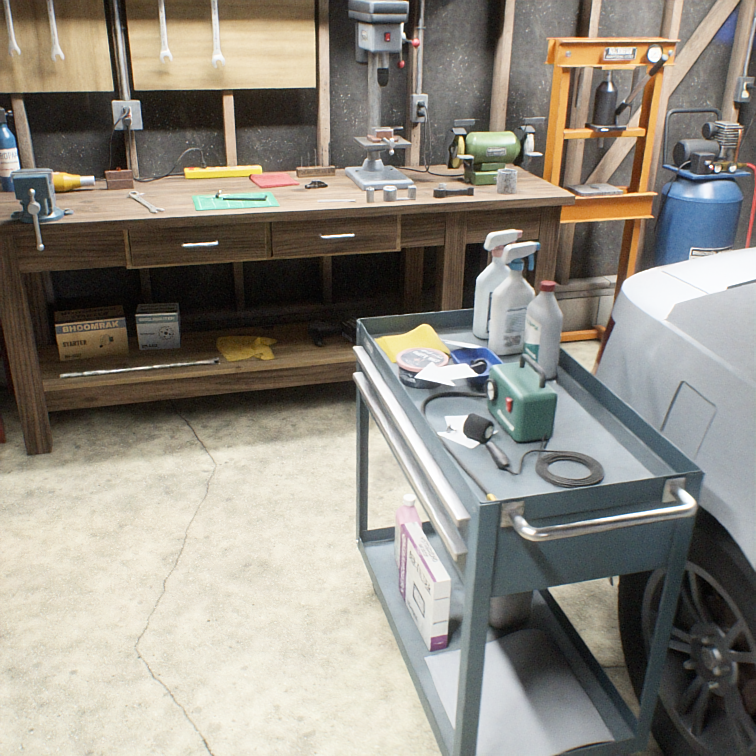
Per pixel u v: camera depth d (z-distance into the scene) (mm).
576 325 4396
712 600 1773
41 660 2273
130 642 2339
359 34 3318
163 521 2853
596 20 3743
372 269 4061
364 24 3232
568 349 4215
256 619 2429
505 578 1549
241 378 3416
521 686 2012
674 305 1956
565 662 2079
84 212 2982
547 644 2120
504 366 1815
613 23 3859
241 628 2395
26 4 3136
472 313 2297
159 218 2941
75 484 3049
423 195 3284
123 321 3445
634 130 3694
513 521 1449
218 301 3928
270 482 3080
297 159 3744
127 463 3184
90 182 3247
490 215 3306
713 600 1880
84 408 3576
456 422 1814
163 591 2532
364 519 2498
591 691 2021
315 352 3544
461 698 1663
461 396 1928
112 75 3410
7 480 3067
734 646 1797
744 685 1803
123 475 3108
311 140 3725
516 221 3347
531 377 1768
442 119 3842
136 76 3336
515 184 3314
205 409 3584
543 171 4077
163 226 2956
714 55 4057
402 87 3733
